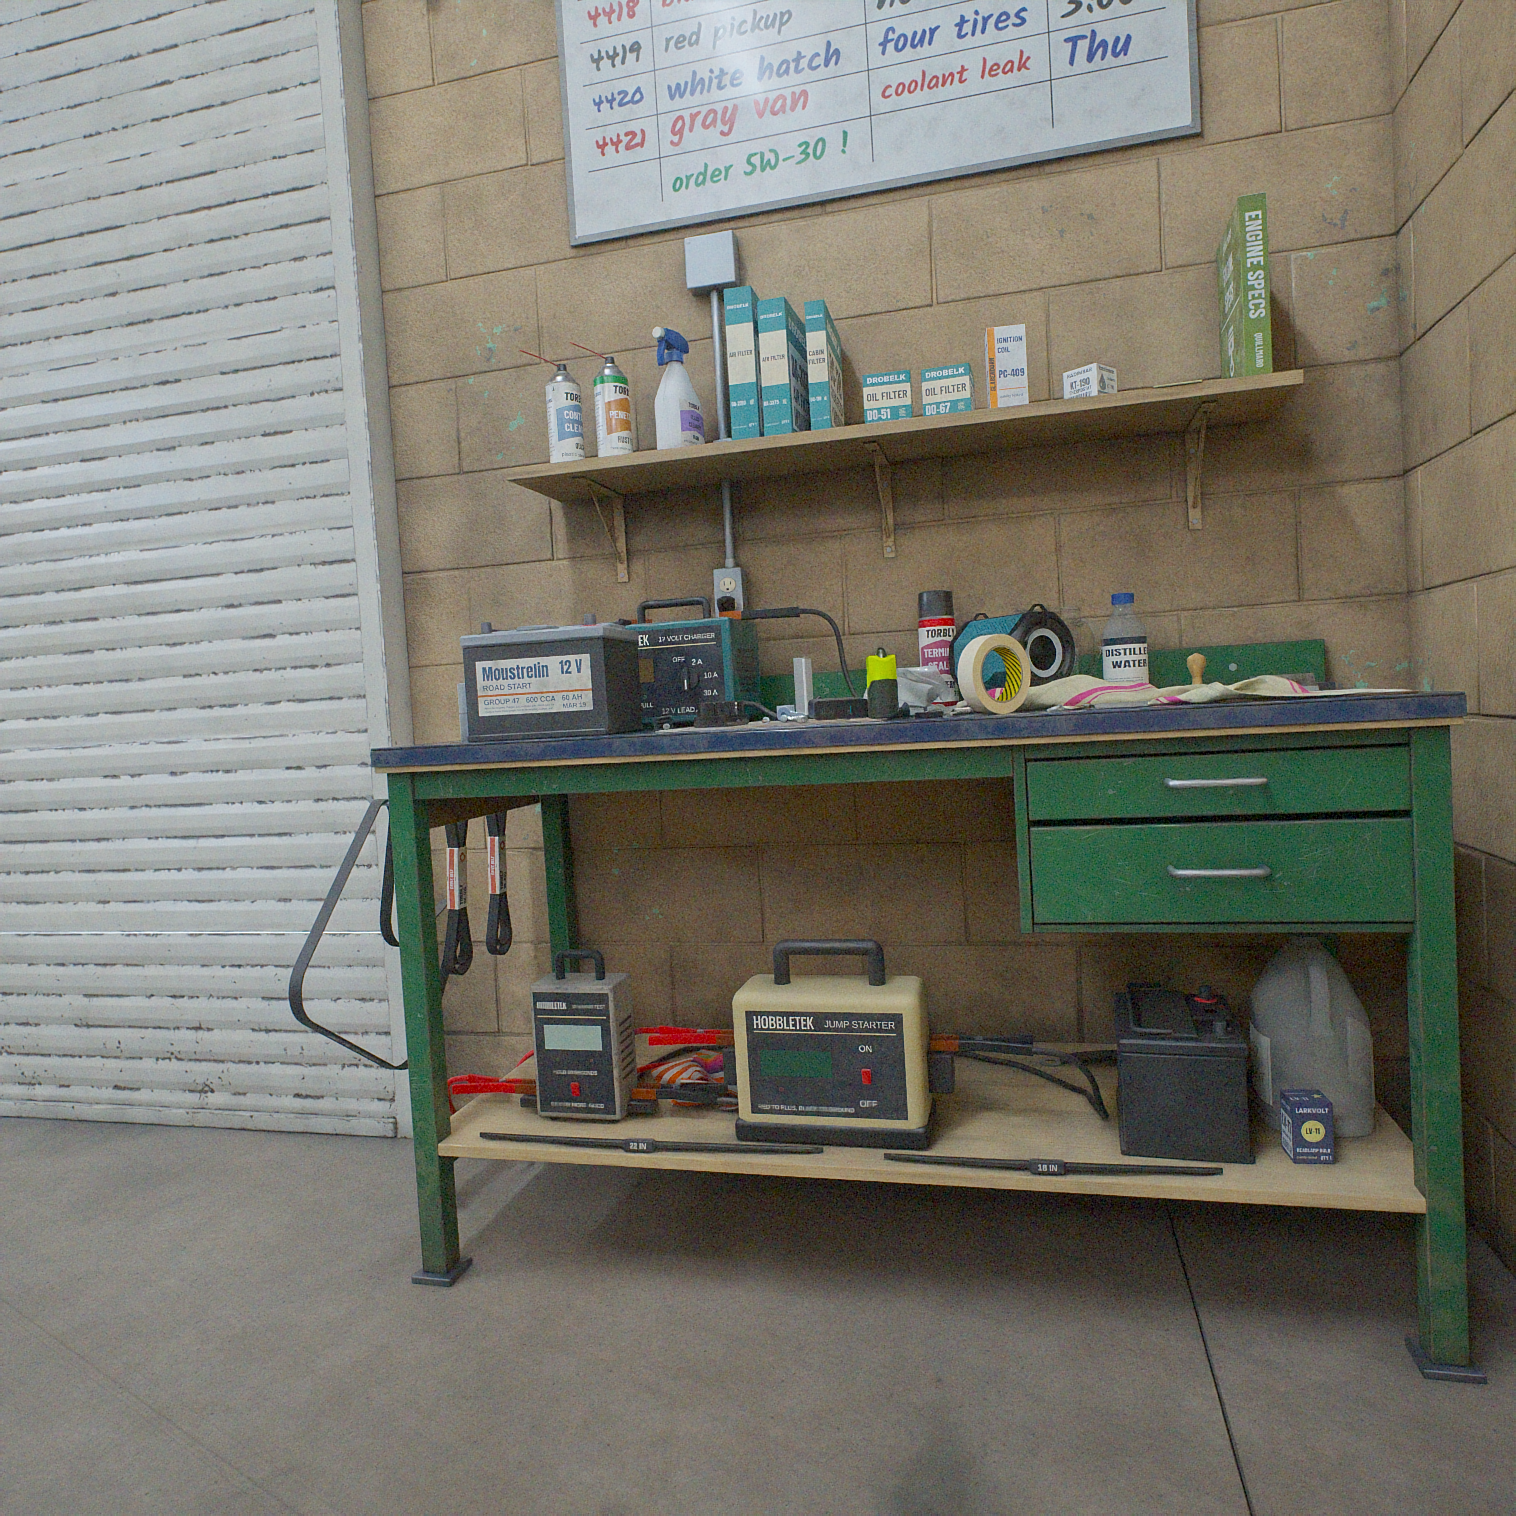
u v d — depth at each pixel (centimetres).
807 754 146.5
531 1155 160.2
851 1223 175.9
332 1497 120.2
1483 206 142.5
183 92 229.0
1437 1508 109.4
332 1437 130.4
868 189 195.2
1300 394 180.3
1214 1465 117.2
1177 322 184.5
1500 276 138.6
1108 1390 130.7
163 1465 127.1
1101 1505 112.5
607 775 154.2
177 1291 166.8
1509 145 134.4
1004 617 166.9
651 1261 167.5
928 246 194.4
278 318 225.1
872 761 144.3
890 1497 115.3
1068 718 134.7
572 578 215.7
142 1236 186.0
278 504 227.1
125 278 234.4
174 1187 205.4
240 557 228.7
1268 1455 118.2
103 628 238.9
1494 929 149.9
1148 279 185.3
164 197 230.6
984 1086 174.9
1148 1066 144.4
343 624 223.5
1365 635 179.8
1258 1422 123.5
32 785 245.7
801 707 181.4
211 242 229.0
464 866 194.8
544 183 212.5
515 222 214.5
